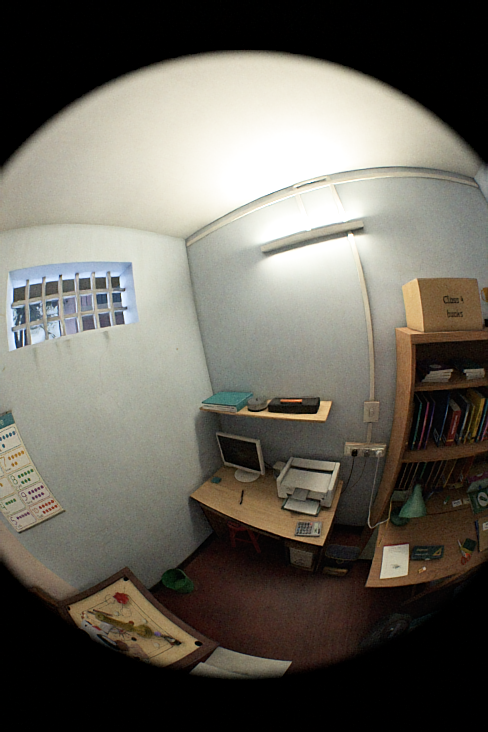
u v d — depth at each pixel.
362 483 1.025
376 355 0.852
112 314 1.012
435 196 0.365
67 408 0.660
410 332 0.550
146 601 0.362
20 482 0.324
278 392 1.229
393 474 0.619
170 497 1.100
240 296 1.202
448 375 0.472
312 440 1.174
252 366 1.288
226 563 1.069
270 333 1.157
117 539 0.681
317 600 0.558
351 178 0.603
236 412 1.165
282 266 1.004
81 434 0.704
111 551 0.606
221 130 0.354
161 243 1.144
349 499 1.102
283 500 1.057
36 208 0.284
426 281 0.435
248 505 1.067
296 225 0.884
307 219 0.832
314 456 1.193
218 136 0.389
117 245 0.867
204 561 1.091
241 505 1.075
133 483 0.900
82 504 0.595
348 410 1.001
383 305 0.771
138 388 1.026
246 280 1.149
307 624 0.349
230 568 1.012
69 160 0.185
